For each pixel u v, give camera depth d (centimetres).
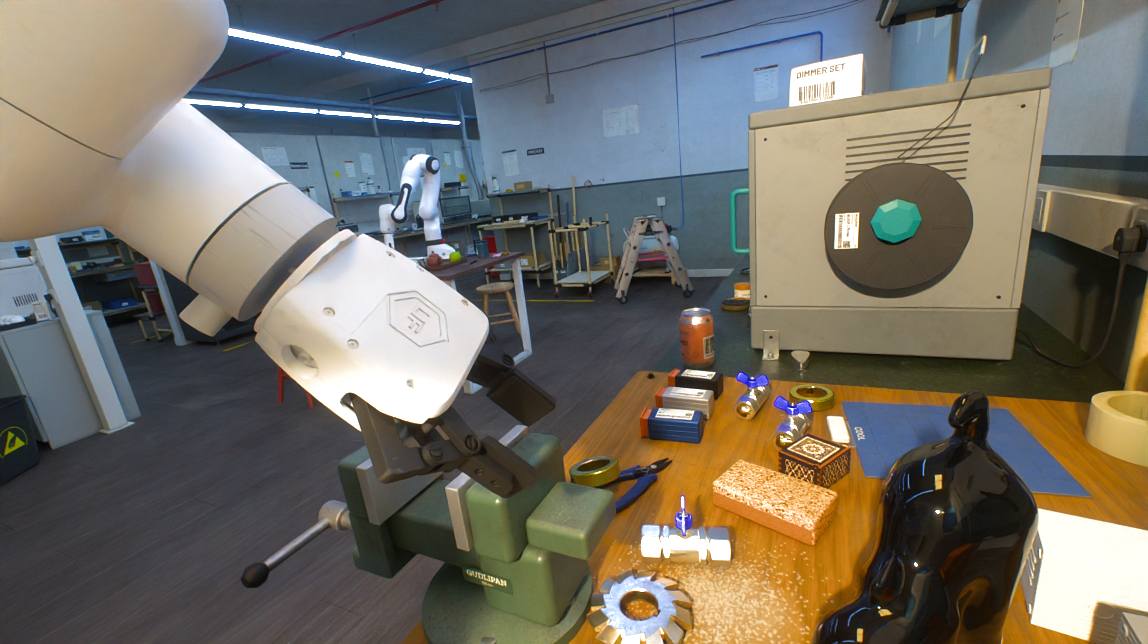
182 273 24.6
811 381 88.3
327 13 461.0
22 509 228.6
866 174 79.3
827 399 73.2
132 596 166.3
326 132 976.3
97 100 17.5
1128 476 53.1
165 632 149.9
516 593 40.4
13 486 251.3
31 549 198.0
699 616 42.3
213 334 26.5
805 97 93.8
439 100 937.2
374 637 140.0
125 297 702.5
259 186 25.0
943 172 75.0
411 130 1170.6
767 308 99.6
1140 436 54.0
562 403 275.1
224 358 442.1
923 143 81.2
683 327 97.1
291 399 326.5
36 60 15.9
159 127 23.2
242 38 500.2
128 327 636.1
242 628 148.2
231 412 315.9
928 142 80.8
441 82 791.4
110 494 233.0
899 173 77.4
